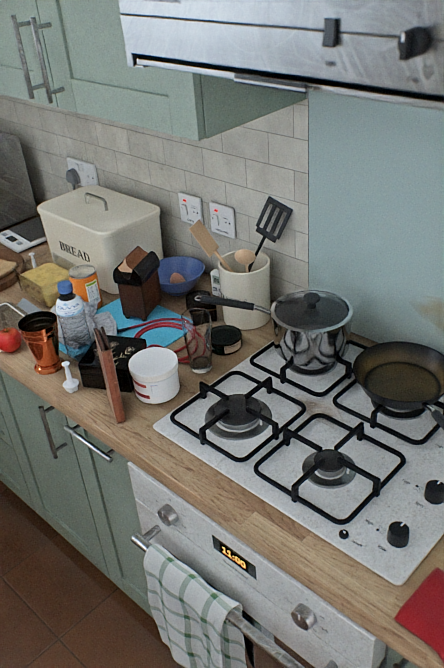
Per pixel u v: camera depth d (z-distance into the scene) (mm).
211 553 1288
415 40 685
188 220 1851
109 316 1748
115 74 1304
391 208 1378
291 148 1490
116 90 1312
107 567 1941
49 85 1403
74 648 1967
